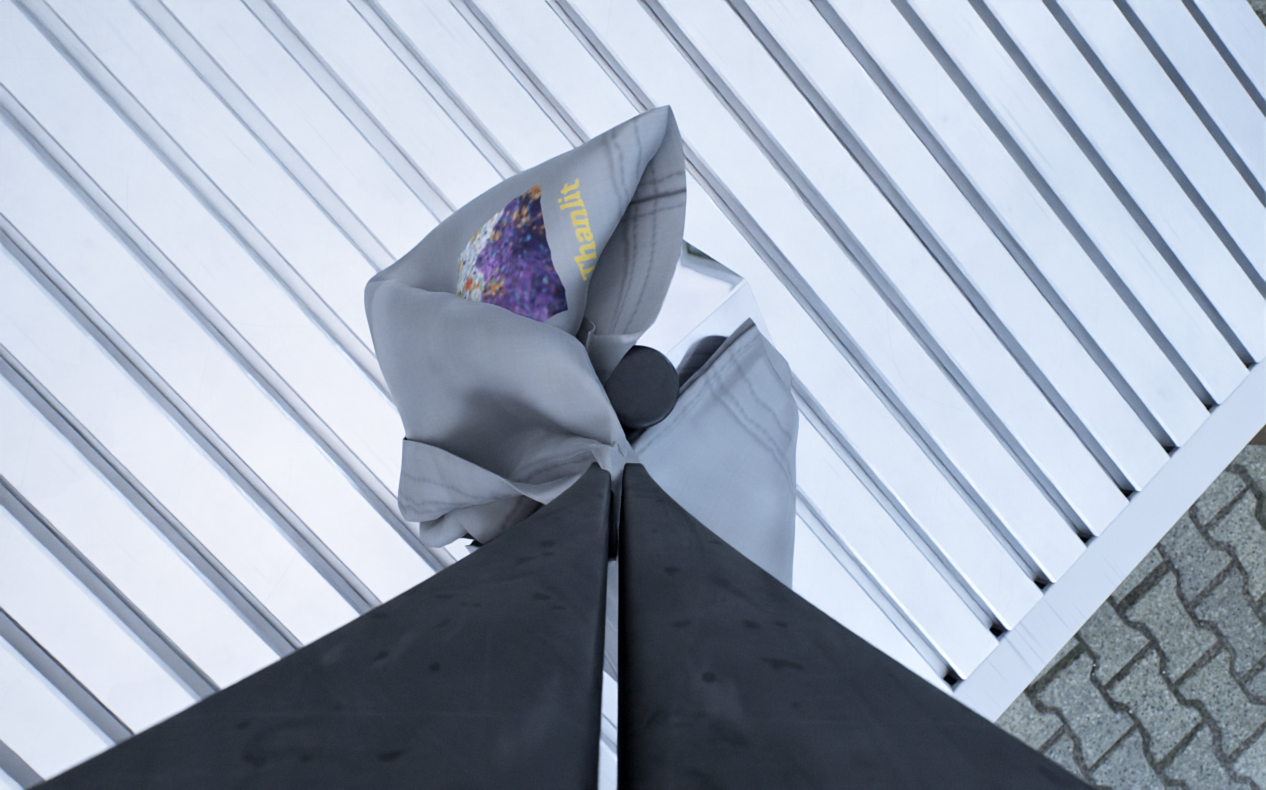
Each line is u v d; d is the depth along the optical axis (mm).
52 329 265
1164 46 354
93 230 268
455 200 291
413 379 150
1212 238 356
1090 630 1349
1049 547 337
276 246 279
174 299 273
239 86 278
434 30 291
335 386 282
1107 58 347
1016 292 336
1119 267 346
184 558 272
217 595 273
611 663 204
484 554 66
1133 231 348
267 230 279
